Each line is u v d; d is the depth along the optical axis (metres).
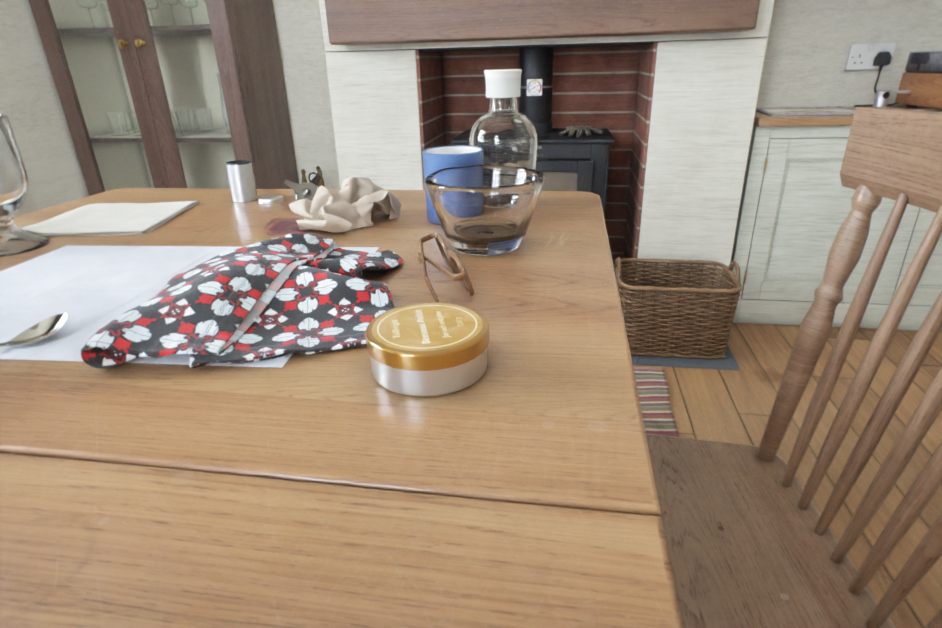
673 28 1.707
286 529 0.279
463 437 0.344
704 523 0.681
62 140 2.362
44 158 2.286
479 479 0.309
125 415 0.375
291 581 0.251
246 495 0.302
